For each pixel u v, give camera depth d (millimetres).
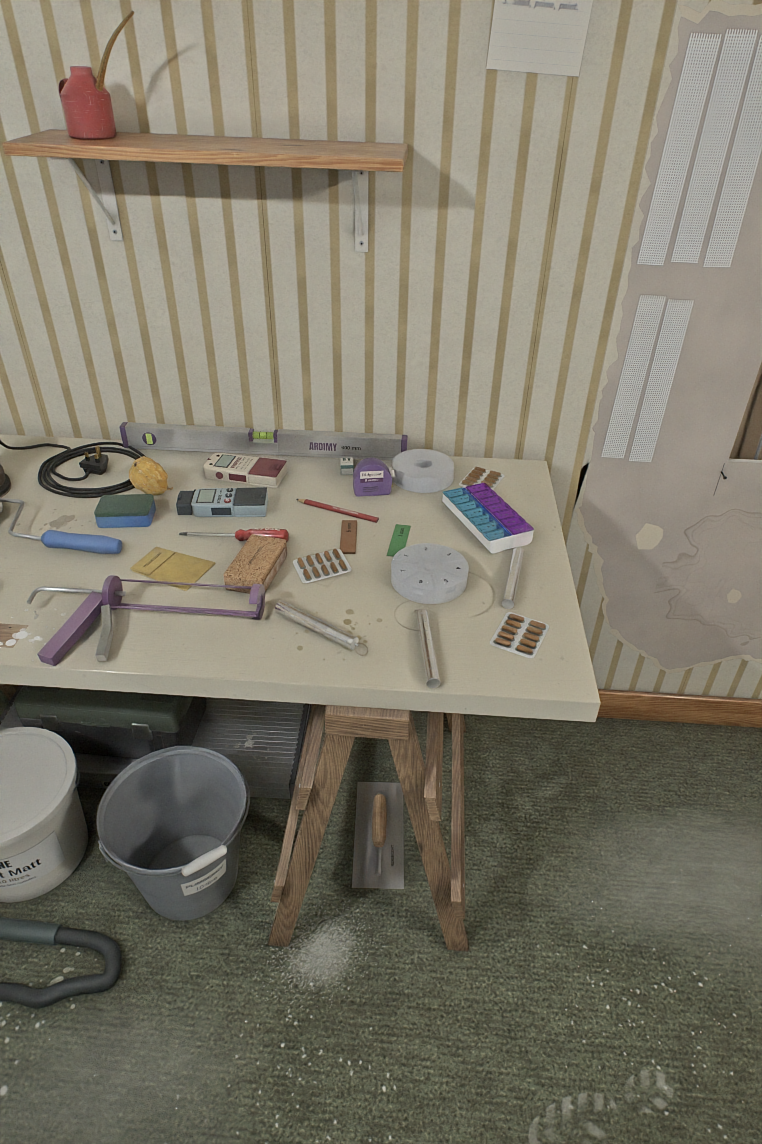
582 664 1057
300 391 1530
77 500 1389
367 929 1548
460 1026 1402
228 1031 1388
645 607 1805
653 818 1775
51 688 1752
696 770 1891
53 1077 1324
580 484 1613
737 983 1473
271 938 1499
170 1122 1273
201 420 1586
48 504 1377
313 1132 1265
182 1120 1276
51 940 1490
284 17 1154
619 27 1132
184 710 1757
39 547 1266
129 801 1561
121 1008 1418
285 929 1472
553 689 1017
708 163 1232
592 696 1007
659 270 1338
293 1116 1283
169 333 1475
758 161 1224
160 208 1336
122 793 1538
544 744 1951
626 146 1226
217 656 1058
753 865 1680
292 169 1282
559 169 1253
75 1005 1421
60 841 1555
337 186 1293
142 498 1338
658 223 1291
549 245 1326
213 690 1038
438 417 1543
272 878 1636
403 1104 1300
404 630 1110
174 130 1259
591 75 1171
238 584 1162
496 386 1493
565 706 1007
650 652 1892
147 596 1164
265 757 1822
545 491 1443
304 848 1293
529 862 1677
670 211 1278
